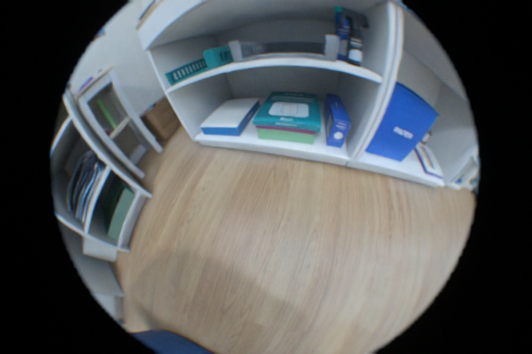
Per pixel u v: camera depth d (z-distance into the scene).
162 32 0.113
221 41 0.446
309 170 0.454
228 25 0.298
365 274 0.193
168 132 0.766
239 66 0.236
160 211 0.413
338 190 0.387
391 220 0.266
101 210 0.262
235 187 0.451
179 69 0.314
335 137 0.375
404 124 0.203
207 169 0.523
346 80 0.378
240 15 0.209
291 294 0.214
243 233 0.347
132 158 0.648
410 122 0.182
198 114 0.551
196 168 0.537
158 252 0.296
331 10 0.122
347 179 0.405
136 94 0.524
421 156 0.275
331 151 0.399
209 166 0.532
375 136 0.302
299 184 0.425
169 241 0.331
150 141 0.590
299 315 0.162
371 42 0.114
